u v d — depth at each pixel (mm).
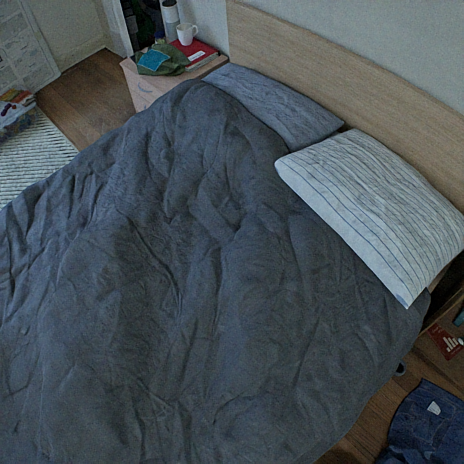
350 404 1009
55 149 2429
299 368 1023
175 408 1007
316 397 989
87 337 1029
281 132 1419
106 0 2536
